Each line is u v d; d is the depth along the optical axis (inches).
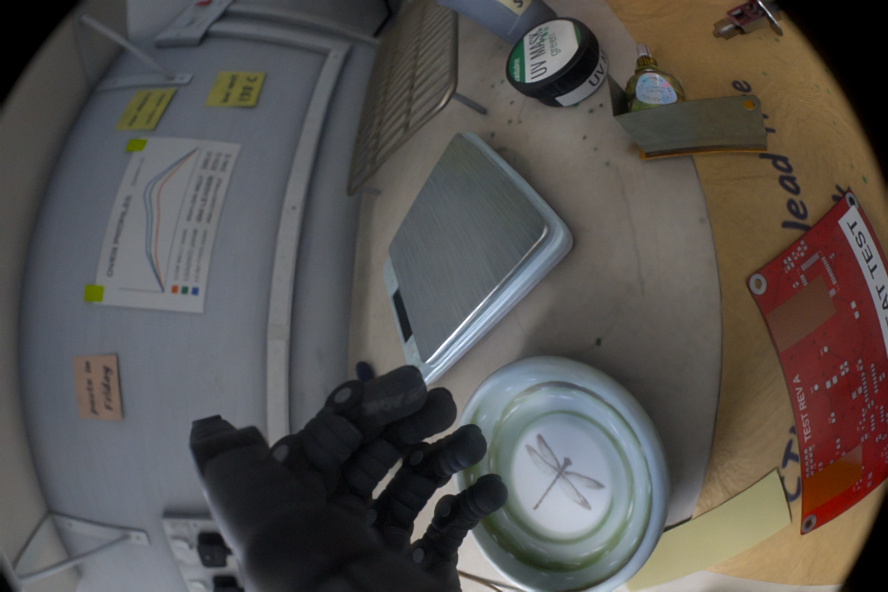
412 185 9.04
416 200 7.14
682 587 2.02
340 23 11.59
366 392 3.27
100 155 6.15
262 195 11.46
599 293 3.96
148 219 8.48
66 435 5.90
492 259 4.85
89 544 5.32
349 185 10.61
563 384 3.83
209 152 9.67
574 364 3.34
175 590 7.95
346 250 13.88
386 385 3.23
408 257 7.30
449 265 5.86
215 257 10.53
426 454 3.93
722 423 2.25
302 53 11.30
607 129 3.54
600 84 3.39
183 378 9.87
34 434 4.39
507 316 5.55
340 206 13.59
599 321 3.96
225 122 9.86
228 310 10.99
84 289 6.84
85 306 6.93
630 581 2.71
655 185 3.04
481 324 5.38
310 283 12.99
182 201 9.32
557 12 3.66
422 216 6.84
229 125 10.01
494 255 4.81
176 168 8.88
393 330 9.52
